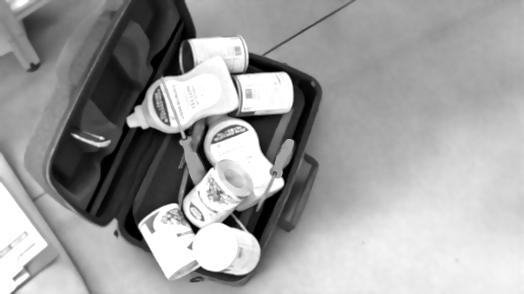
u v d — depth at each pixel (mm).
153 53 1331
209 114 1255
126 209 1296
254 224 1311
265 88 1299
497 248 1360
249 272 1257
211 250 1172
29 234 1284
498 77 1486
